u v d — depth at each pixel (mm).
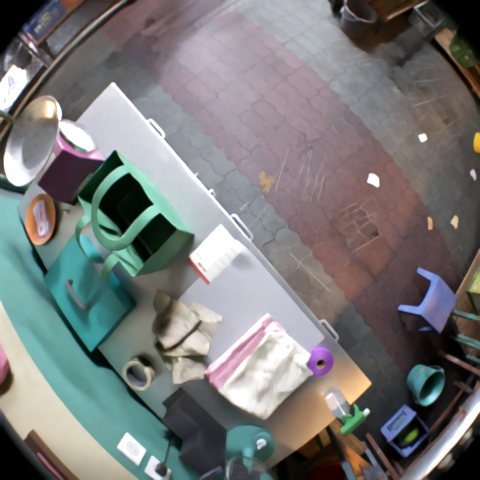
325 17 1684
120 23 1690
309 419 826
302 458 1500
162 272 840
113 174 582
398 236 1640
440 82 1672
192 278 839
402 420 1480
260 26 1680
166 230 842
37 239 826
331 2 1637
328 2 1690
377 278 1634
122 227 772
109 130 852
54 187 674
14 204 877
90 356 799
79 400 597
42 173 616
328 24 1682
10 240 737
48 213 840
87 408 601
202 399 829
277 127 1658
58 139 623
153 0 1695
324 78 1668
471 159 1654
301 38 1677
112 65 1677
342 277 1635
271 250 1640
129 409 764
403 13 1694
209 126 1659
